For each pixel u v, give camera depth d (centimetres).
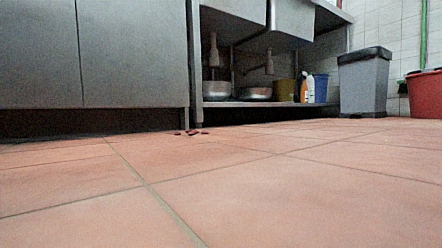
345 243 9.9
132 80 70.5
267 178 20.0
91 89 63.4
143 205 14.8
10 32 52.4
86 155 35.0
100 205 15.0
